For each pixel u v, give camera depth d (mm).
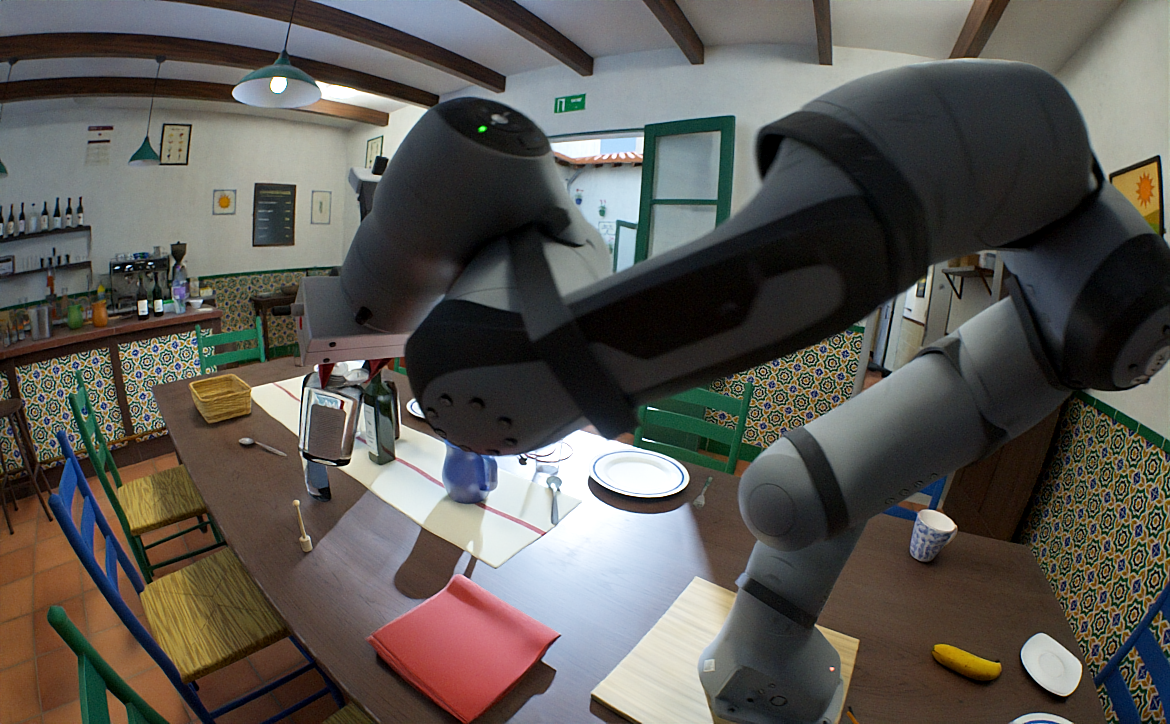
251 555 629
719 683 443
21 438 1180
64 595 837
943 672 410
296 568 629
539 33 2303
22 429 1108
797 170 151
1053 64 940
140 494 1078
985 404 228
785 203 148
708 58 2425
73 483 532
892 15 1390
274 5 1557
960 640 460
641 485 1038
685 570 737
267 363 1814
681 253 166
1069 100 82
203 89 2439
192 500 1144
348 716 604
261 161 3867
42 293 2058
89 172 2202
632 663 517
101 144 2213
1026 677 323
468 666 482
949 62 121
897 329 5957
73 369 1498
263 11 1530
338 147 4664
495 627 556
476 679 462
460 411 205
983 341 233
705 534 850
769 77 2250
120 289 2635
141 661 799
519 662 499
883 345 6161
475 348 192
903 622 540
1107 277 99
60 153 1845
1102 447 873
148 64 1763
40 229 1892
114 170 2439
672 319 167
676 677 490
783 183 152
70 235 2210
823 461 313
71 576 943
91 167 2204
